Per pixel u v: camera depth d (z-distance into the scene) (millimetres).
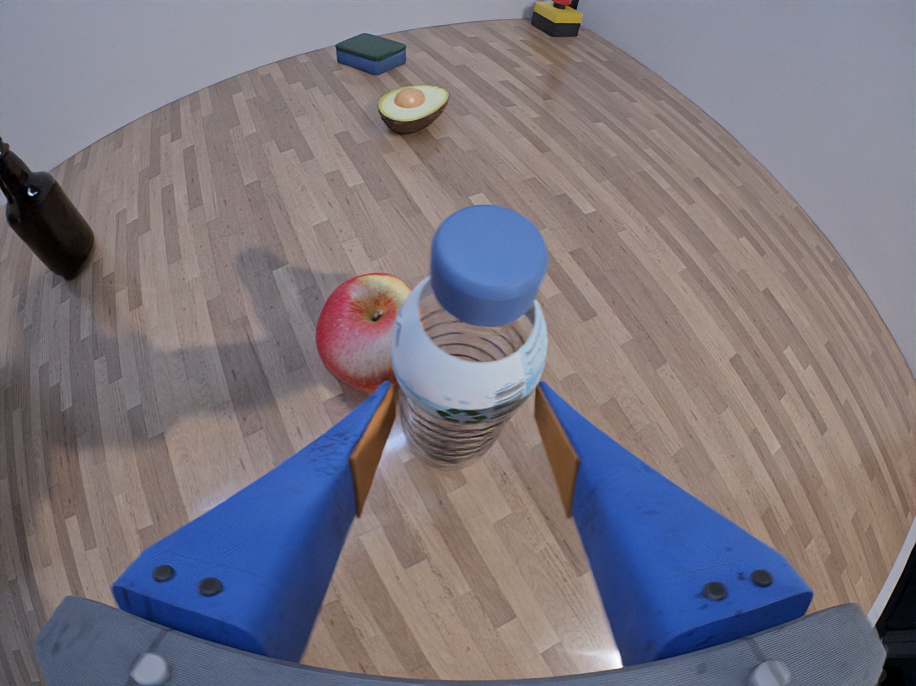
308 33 529
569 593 251
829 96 335
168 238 371
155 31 386
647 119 514
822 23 276
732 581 52
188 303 338
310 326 333
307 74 520
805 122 395
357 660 225
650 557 64
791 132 426
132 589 50
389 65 516
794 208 466
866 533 257
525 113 486
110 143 457
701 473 292
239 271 355
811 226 453
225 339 324
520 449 298
